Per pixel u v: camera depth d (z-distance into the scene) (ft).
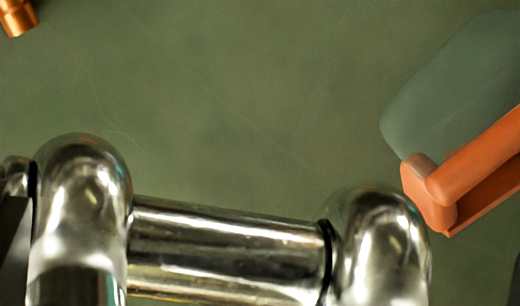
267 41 1.417
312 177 1.460
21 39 1.325
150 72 1.377
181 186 1.408
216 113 1.409
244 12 1.403
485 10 1.503
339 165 1.469
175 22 1.378
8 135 1.335
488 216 1.546
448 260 1.536
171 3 1.374
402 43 1.473
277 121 1.435
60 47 1.340
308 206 1.463
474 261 1.549
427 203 1.396
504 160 1.387
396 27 1.468
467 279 1.549
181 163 1.404
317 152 1.457
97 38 1.352
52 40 1.336
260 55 1.417
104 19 1.352
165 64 1.381
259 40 1.414
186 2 1.379
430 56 1.488
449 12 1.488
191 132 1.403
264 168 1.438
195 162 1.410
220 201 1.426
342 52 1.449
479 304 1.560
